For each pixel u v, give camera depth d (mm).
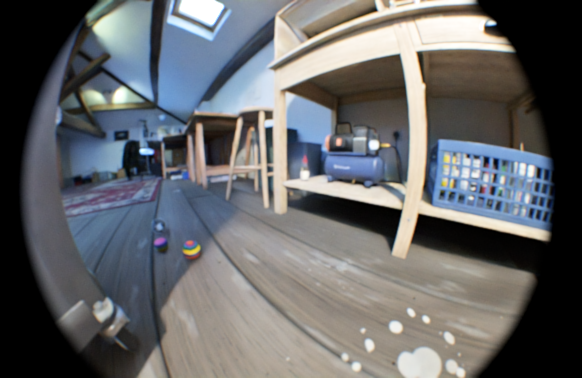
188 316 210
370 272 351
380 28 276
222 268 375
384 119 839
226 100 2542
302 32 698
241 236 562
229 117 1506
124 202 889
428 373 69
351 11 464
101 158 3169
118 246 365
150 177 2421
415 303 214
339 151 709
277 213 809
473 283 184
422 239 455
